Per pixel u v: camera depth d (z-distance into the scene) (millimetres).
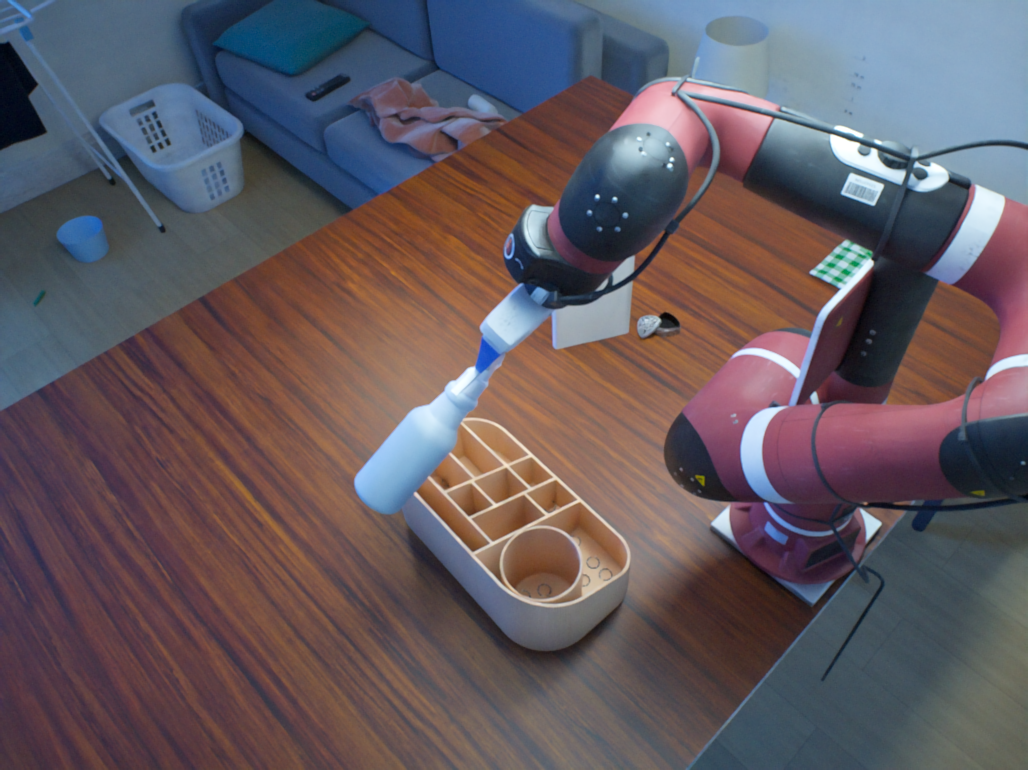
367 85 3017
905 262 757
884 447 746
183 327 1680
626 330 1611
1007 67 1922
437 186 1952
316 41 3061
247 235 3174
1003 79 1943
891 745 1886
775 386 1009
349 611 1264
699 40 2531
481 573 1143
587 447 1444
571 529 1325
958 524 2244
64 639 1253
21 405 1562
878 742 1891
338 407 1526
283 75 3088
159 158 3520
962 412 688
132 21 3307
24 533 1378
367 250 1812
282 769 1119
